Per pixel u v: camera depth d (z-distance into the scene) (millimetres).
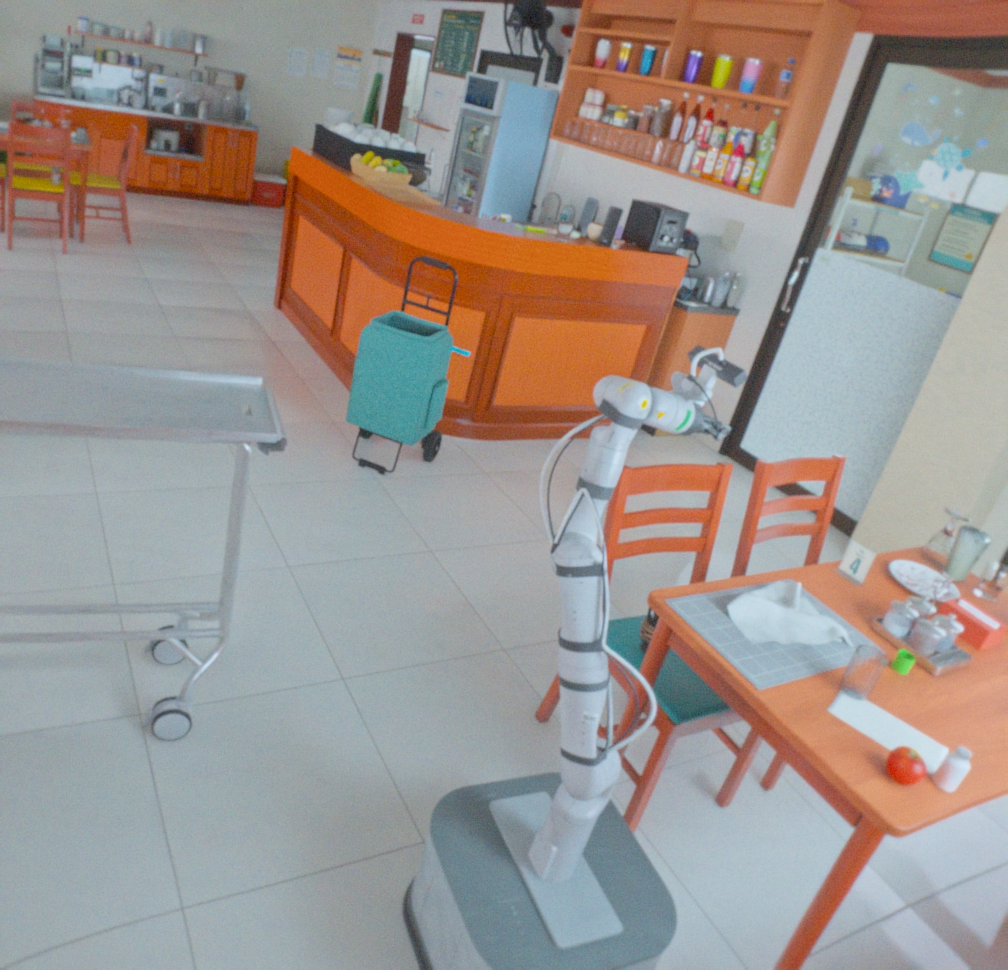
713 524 2324
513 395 4300
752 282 4666
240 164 8537
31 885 1672
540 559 3332
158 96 8045
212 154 8362
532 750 2348
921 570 2230
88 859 1750
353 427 4138
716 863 2100
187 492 3237
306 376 4647
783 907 2010
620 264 4161
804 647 1776
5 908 1623
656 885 1656
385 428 3643
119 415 1772
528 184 6292
